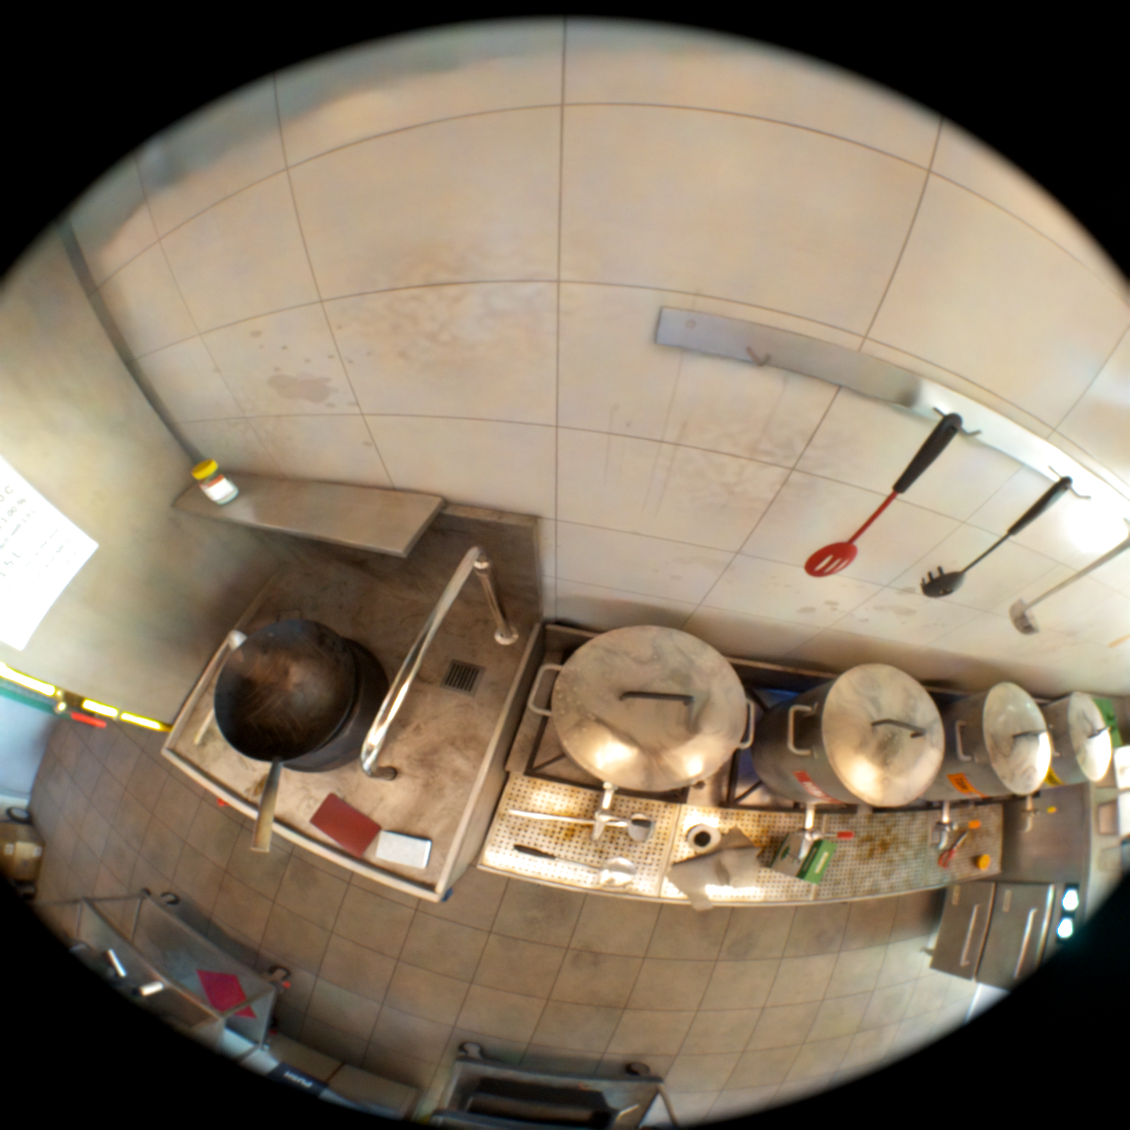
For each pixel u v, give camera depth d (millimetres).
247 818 1076
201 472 511
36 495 283
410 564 780
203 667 760
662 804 905
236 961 514
